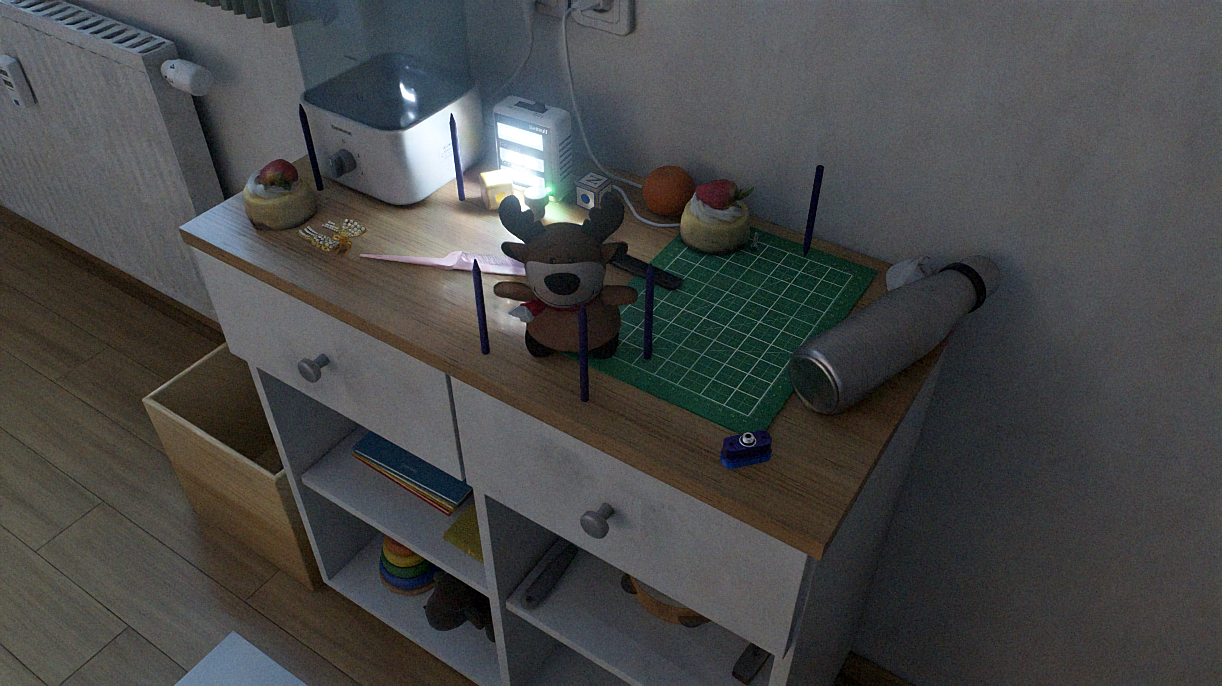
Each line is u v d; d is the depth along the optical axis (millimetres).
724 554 852
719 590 890
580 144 1219
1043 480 1106
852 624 1363
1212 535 1021
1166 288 898
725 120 1072
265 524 1590
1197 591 1073
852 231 1060
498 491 1025
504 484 1009
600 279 869
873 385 852
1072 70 835
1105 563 1124
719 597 897
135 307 2235
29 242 2431
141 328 2178
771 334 954
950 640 1360
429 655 1560
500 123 1101
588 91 1161
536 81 1200
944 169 956
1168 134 821
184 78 1511
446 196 1149
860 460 832
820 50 959
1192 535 1035
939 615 1343
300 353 1107
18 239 2440
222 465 1543
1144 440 1002
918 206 996
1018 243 956
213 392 1704
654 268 1034
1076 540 1129
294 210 1085
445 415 996
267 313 1096
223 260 1079
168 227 1821
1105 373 984
